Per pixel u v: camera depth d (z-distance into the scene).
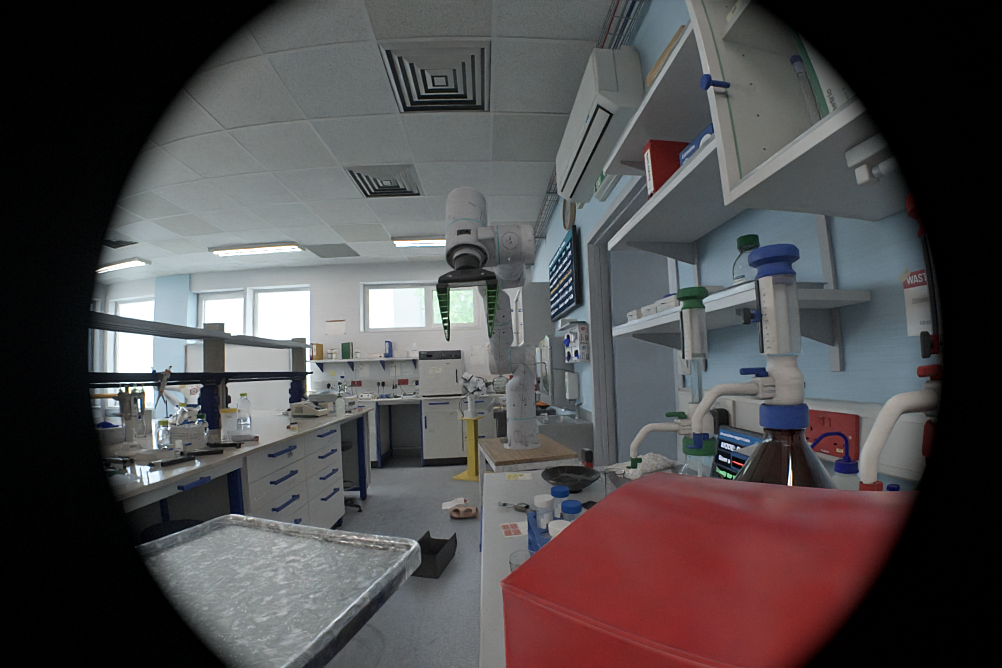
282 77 1.787
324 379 5.364
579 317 2.849
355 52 1.699
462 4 1.476
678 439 1.382
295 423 2.193
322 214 3.661
